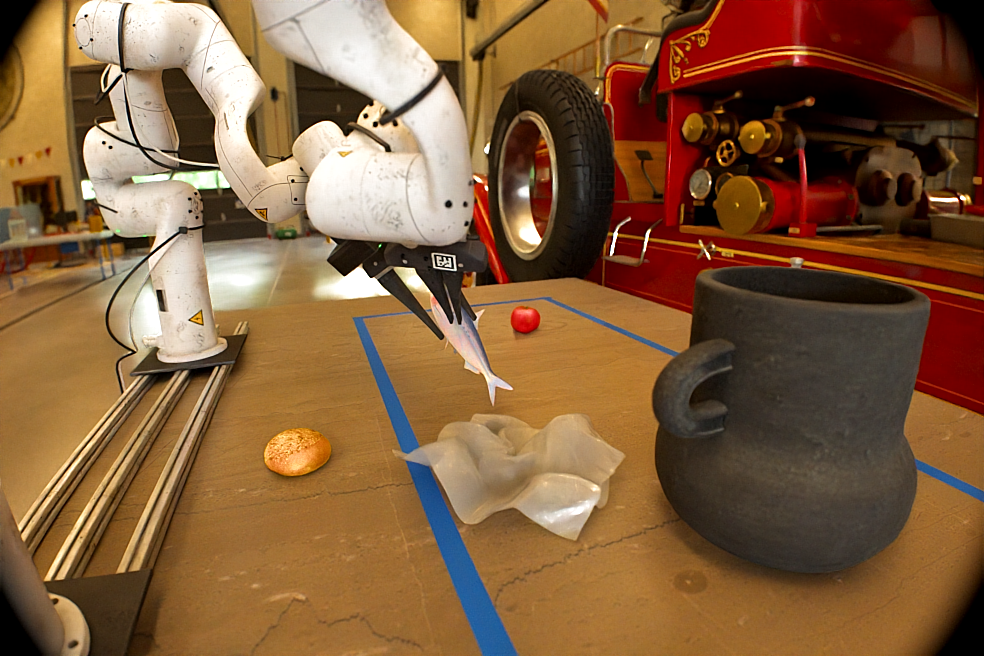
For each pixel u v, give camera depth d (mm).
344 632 330
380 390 756
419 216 375
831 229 1351
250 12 10505
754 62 1247
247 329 1095
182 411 691
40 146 9569
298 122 11456
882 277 1077
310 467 525
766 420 338
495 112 12225
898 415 319
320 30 276
